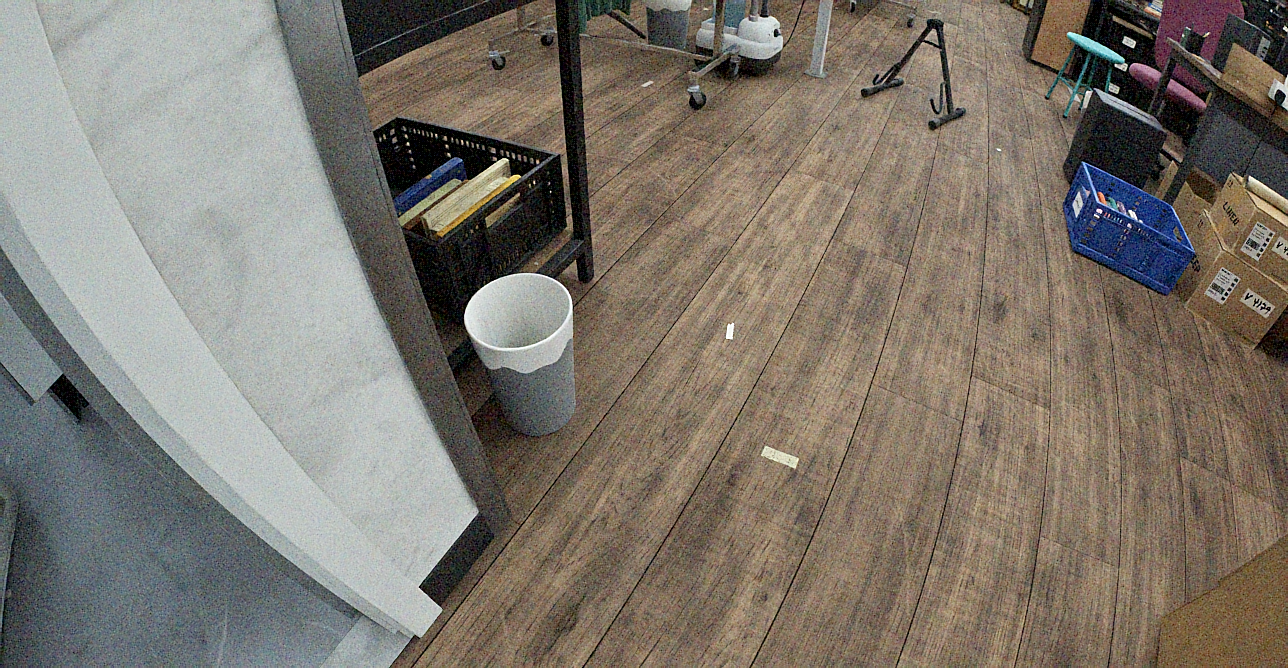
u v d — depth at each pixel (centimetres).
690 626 81.5
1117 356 119.4
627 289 134.9
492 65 237.1
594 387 114.8
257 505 42.4
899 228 154.5
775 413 110.1
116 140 23.0
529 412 99.7
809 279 137.9
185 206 29.6
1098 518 88.4
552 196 117.0
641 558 89.8
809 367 118.2
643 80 227.1
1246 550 74.7
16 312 24.5
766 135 191.8
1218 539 78.8
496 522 90.1
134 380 28.4
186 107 26.8
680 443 105.6
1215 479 89.7
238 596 79.0
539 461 102.7
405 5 60.4
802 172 174.3
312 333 44.8
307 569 56.2
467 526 82.9
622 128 193.8
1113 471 95.6
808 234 150.9
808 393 113.5
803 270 140.2
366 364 52.6
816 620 81.3
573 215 122.4
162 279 28.9
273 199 36.4
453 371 100.7
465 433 72.4
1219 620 52.9
